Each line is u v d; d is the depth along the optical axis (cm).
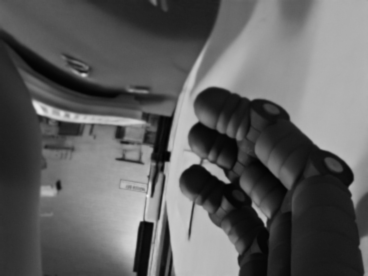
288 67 18.6
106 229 845.2
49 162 711.7
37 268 30.2
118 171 796.3
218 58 54.4
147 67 38.8
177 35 25.4
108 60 37.5
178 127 145.0
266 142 7.6
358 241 6.3
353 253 5.9
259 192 9.1
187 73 42.1
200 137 8.9
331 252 5.6
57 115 75.2
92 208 810.6
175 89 56.9
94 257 863.6
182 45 28.0
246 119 7.6
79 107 58.0
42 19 35.8
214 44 72.3
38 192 28.4
